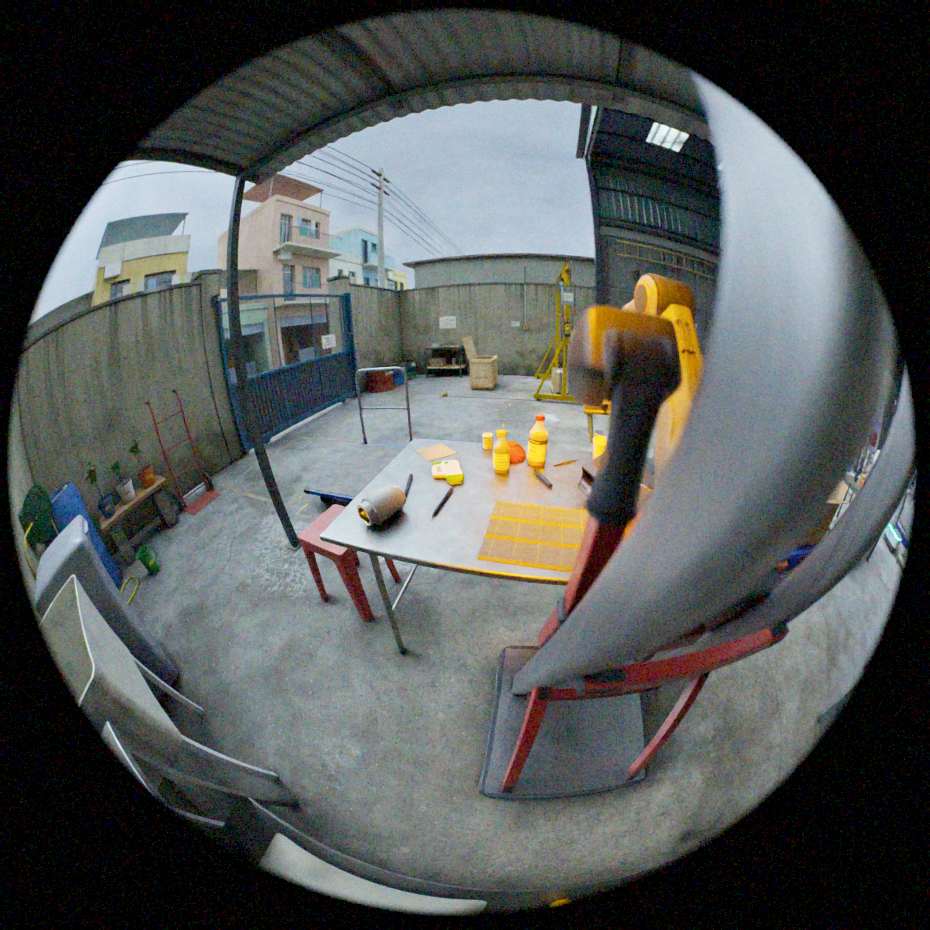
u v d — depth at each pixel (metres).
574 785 0.381
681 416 0.334
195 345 2.044
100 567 0.400
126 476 1.368
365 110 0.439
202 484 2.181
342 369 4.828
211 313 2.117
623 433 0.187
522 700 0.698
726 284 0.053
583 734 0.544
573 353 0.220
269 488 1.433
